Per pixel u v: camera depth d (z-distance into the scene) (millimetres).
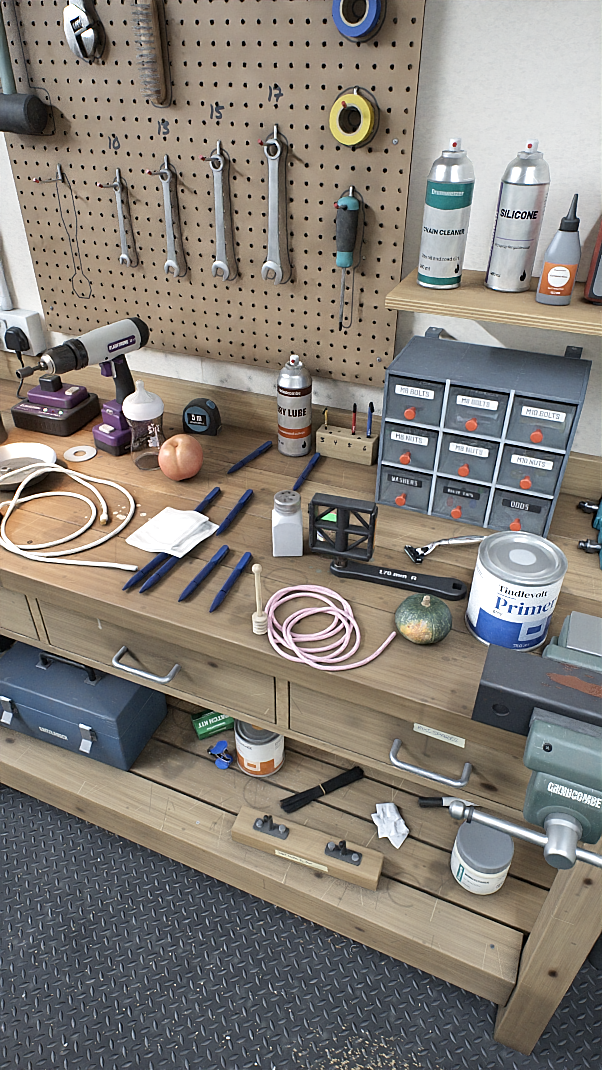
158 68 1046
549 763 616
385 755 947
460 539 1042
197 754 1538
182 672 1033
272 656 873
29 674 1515
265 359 1274
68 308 1392
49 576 997
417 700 811
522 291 967
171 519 1103
